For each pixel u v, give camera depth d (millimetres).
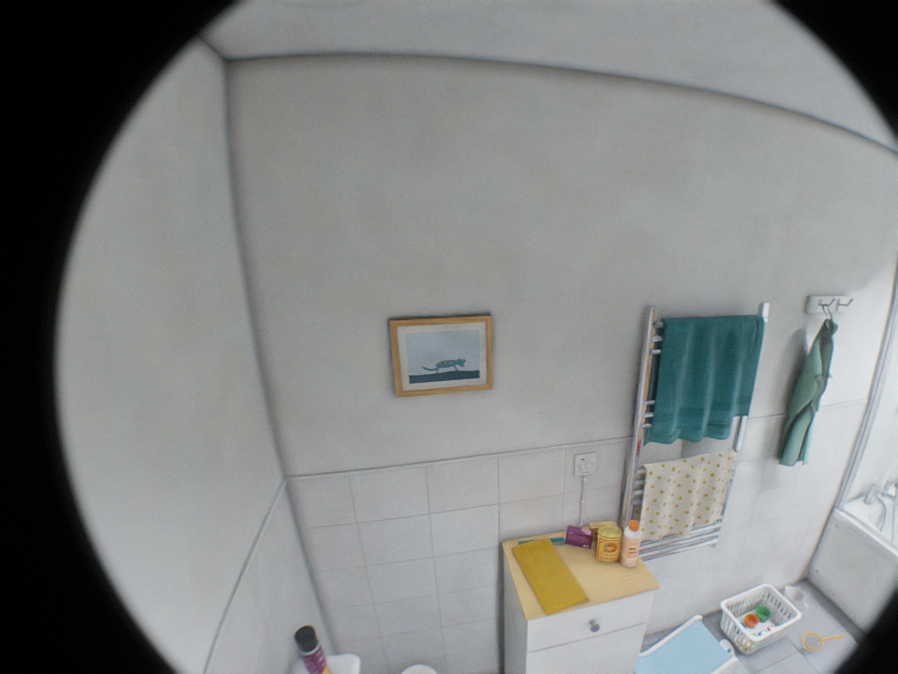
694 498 1465
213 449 783
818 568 2040
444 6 710
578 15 745
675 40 825
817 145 1276
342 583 1377
